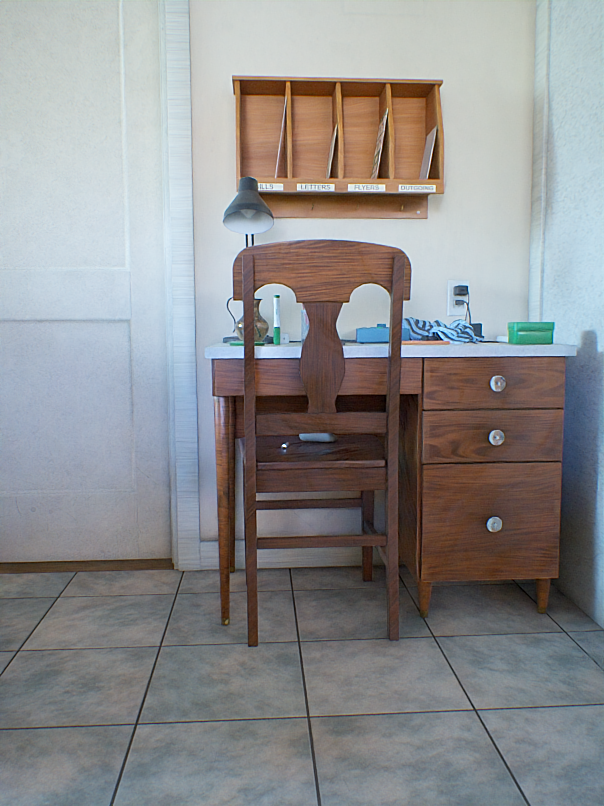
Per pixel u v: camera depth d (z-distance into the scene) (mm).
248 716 1424
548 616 1911
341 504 2149
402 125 2190
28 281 2250
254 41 2142
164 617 1913
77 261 2267
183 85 2126
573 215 1974
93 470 2340
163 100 2142
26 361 2288
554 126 2092
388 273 1673
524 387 1812
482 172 2231
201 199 2180
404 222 2230
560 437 1833
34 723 1401
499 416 1816
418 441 1827
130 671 1612
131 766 1262
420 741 1335
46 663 1652
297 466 1747
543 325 1828
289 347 1748
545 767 1253
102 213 2256
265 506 2129
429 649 1717
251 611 1734
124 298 2277
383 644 1745
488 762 1269
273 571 2272
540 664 1637
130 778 1228
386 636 1790
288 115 2003
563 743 1325
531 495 1844
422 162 2165
